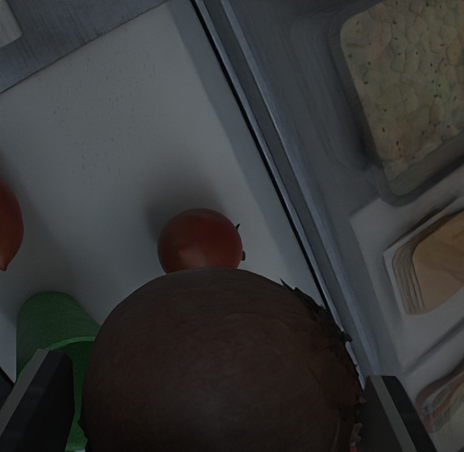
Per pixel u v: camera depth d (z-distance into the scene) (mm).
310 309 162
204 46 436
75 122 415
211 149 465
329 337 155
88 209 439
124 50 413
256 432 129
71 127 415
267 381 132
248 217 497
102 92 416
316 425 136
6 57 376
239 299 145
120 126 429
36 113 401
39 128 405
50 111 405
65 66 399
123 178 443
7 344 444
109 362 141
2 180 369
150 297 150
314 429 135
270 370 133
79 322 381
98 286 461
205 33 434
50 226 431
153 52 422
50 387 134
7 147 400
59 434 138
